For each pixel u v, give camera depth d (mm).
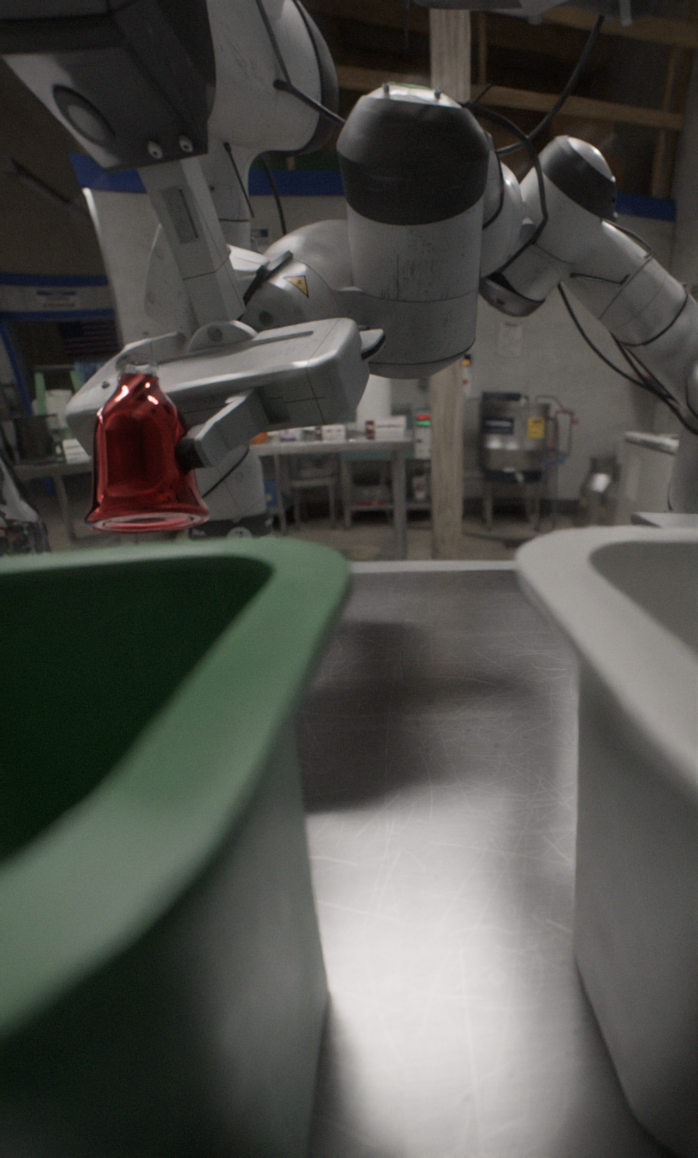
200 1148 90
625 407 4893
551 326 4429
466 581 602
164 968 71
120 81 203
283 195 3565
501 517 5138
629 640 99
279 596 113
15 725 156
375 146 275
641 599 172
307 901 162
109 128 219
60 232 5546
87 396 297
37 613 141
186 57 216
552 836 276
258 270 297
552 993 204
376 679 406
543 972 212
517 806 294
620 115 3585
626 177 4817
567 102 3502
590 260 644
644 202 3942
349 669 418
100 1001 60
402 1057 180
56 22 191
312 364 262
